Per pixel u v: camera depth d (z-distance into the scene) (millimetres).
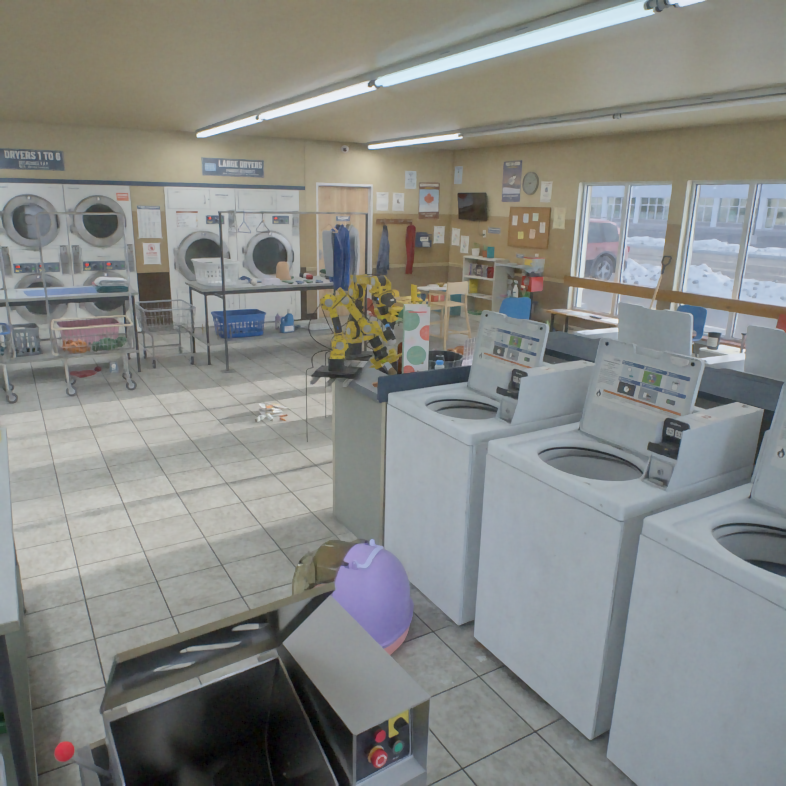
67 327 6321
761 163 6517
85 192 8215
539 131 7860
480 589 2665
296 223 9699
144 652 967
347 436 3552
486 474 2533
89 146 8117
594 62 4054
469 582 2787
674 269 7531
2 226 7851
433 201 10852
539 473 2271
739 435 2222
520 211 9603
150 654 1039
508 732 2286
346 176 9955
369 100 5774
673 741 1901
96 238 8376
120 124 7949
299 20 3258
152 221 8712
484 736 2267
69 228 8226
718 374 2764
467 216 10590
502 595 2542
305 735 1363
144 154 8461
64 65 4442
